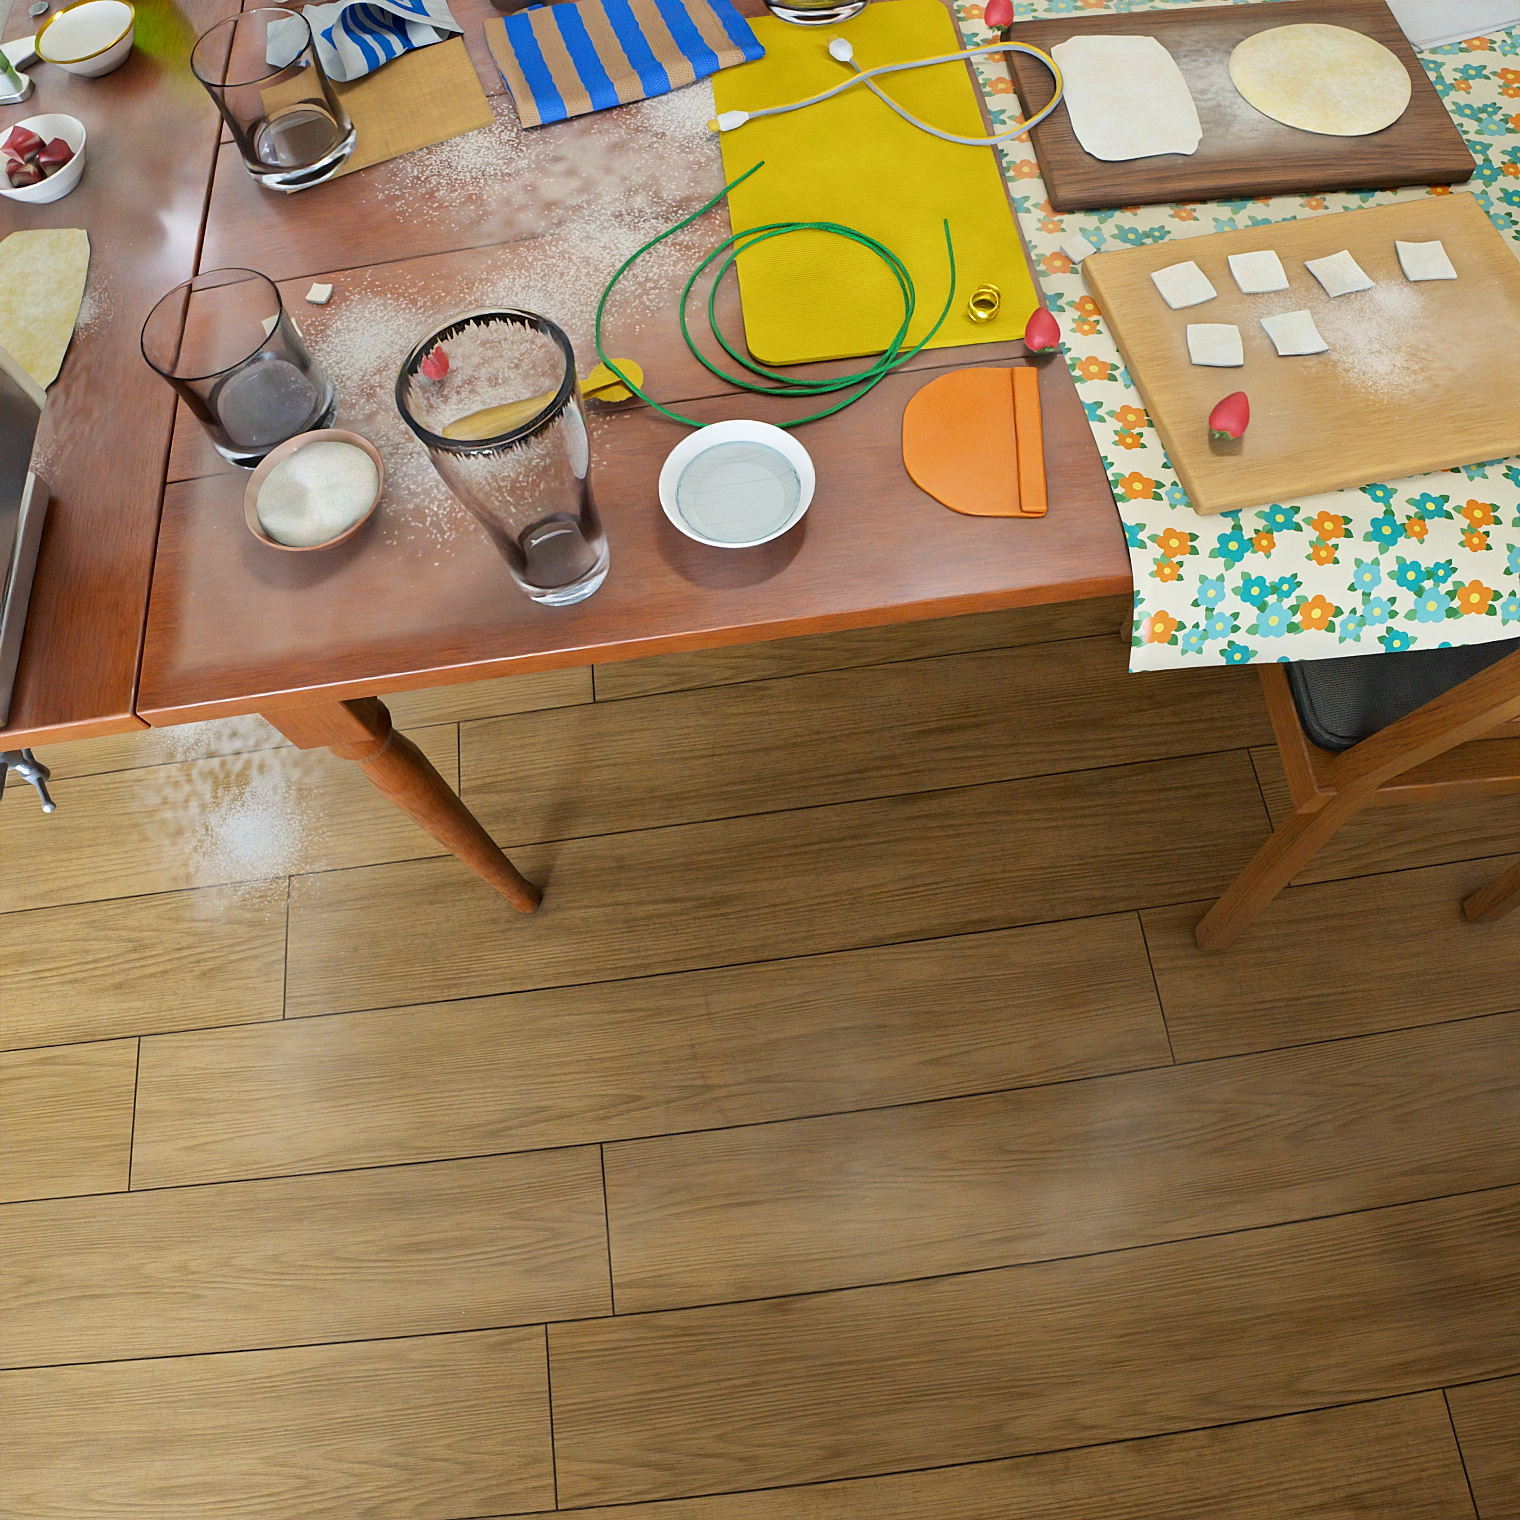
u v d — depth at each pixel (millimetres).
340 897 1390
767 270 745
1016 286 725
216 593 679
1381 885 1303
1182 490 656
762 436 668
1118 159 746
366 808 1435
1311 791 930
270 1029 1330
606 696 1474
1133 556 639
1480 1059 1216
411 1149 1264
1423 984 1254
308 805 1443
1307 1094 1217
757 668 1474
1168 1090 1231
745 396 708
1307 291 693
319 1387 1169
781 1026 1291
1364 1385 1099
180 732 1500
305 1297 1207
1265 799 1356
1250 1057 1238
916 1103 1249
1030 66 794
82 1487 1141
